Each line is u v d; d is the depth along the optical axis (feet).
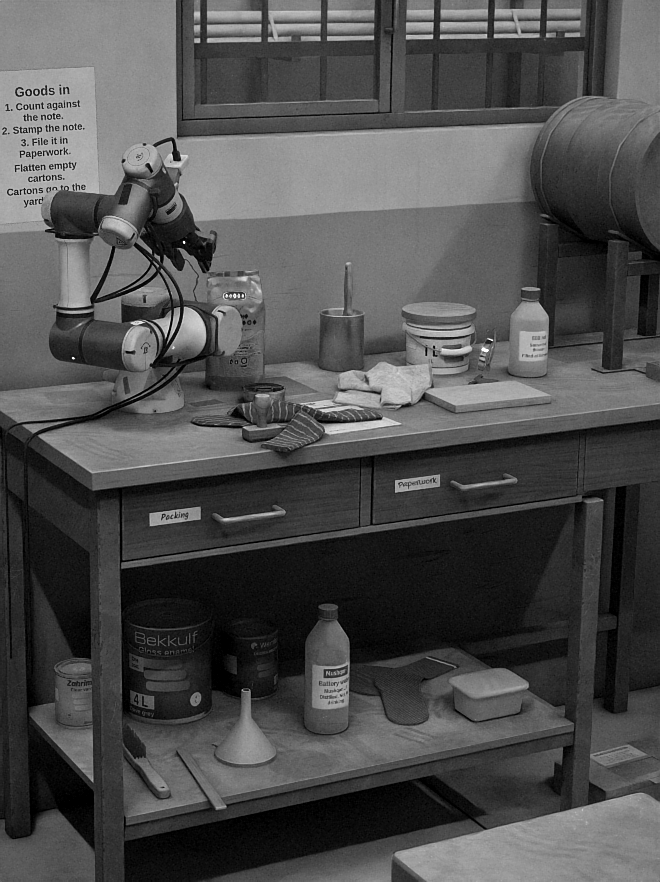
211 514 10.431
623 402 11.570
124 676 11.974
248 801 10.995
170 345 10.432
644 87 13.381
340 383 11.768
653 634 14.586
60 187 11.571
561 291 13.456
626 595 13.986
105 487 9.990
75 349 10.350
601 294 13.622
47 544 12.080
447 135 12.737
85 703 11.741
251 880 11.646
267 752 11.349
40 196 11.526
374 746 11.588
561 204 12.742
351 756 11.444
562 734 11.965
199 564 12.620
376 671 12.713
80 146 11.570
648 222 12.064
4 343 11.639
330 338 12.218
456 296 13.062
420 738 11.712
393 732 11.794
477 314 13.175
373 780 11.371
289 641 13.083
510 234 13.149
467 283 13.079
